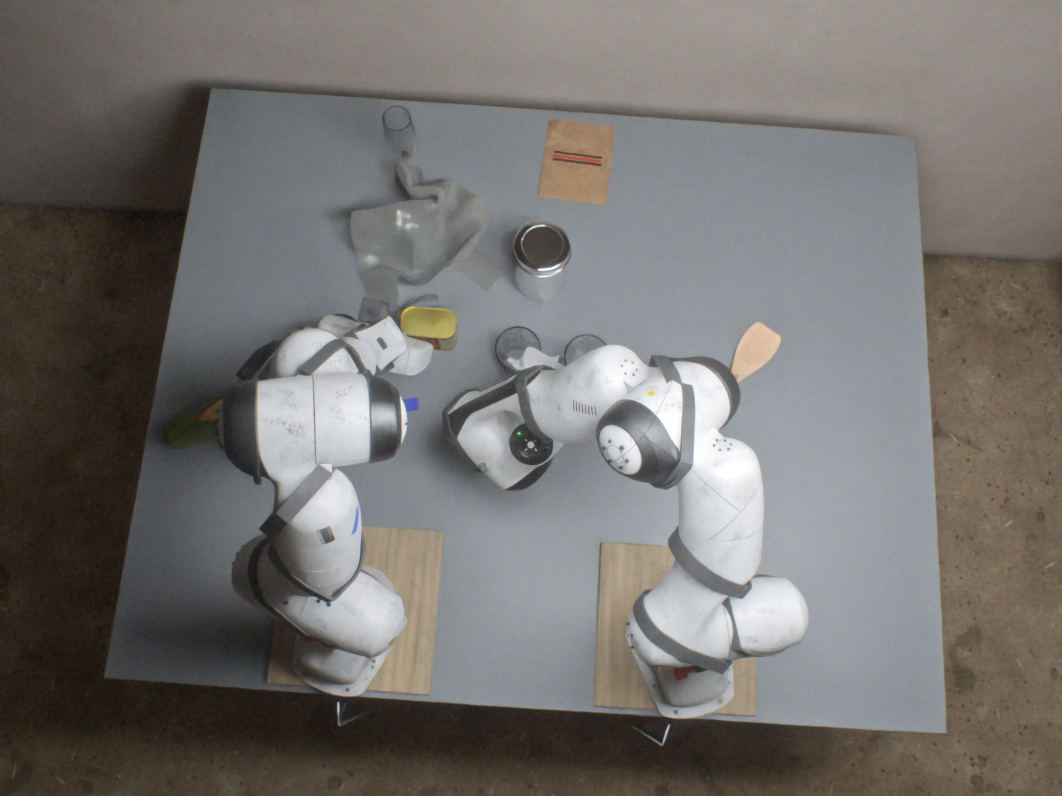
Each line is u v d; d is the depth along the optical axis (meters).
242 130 1.879
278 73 2.027
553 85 2.023
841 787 2.339
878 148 1.901
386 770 2.327
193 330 1.760
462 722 2.363
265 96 1.902
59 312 2.639
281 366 1.125
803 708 1.598
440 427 1.720
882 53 1.855
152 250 2.698
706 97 2.036
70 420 2.554
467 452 1.479
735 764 2.349
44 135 2.330
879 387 1.760
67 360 2.601
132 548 1.646
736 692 1.593
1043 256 2.718
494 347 1.764
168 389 1.728
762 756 2.356
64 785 2.299
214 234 1.815
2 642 2.389
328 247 1.813
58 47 1.968
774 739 2.368
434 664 1.604
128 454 2.532
